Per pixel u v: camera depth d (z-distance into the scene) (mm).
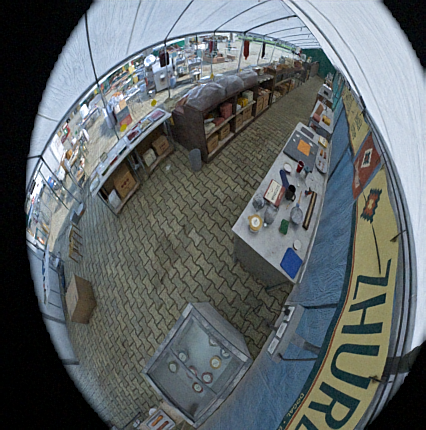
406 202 232
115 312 1169
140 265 1595
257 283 1653
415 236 145
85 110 3818
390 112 188
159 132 2654
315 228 1031
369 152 674
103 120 4222
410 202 191
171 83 4507
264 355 1060
